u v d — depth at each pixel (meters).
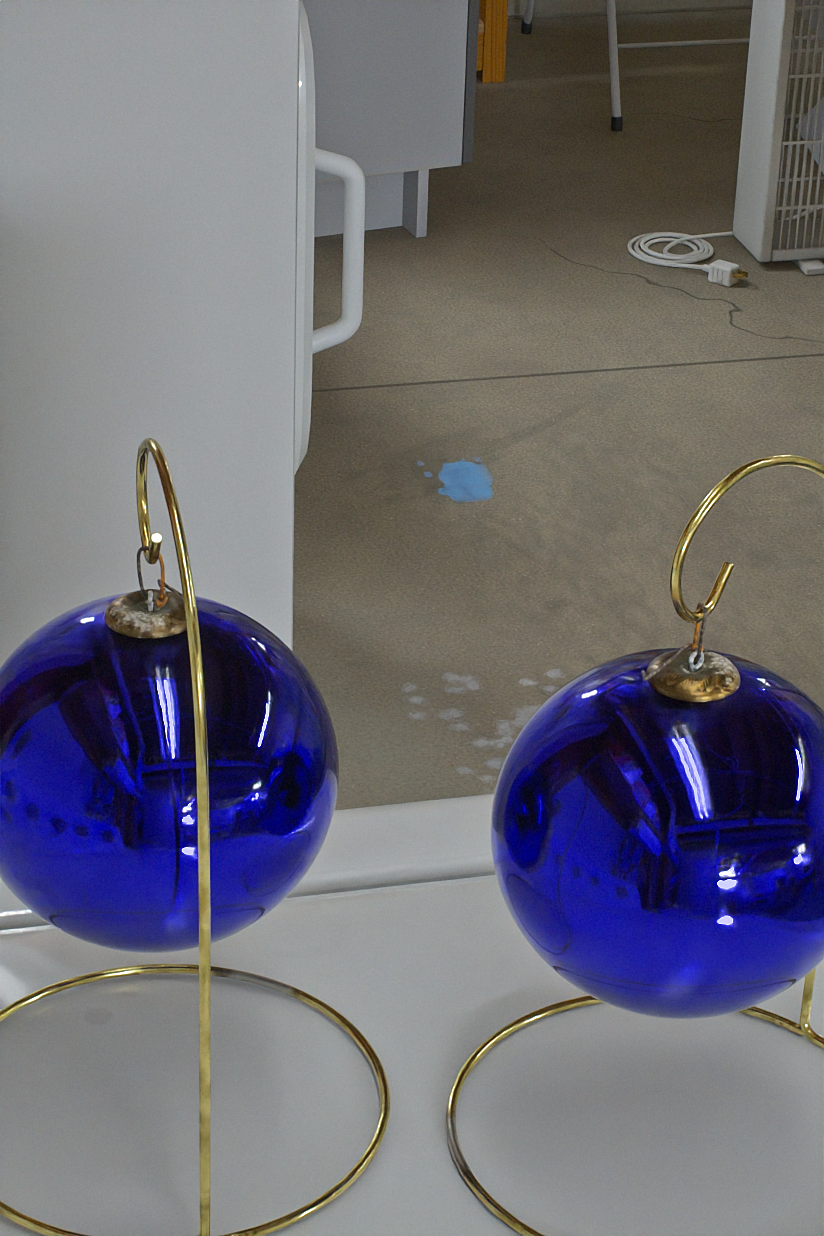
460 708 2.850
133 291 2.199
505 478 3.323
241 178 2.177
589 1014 0.858
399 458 3.363
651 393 3.553
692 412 3.506
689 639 2.992
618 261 3.949
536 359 3.637
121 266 2.187
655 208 4.141
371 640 2.969
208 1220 0.752
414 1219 0.773
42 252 2.166
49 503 2.268
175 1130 0.803
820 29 3.837
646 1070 0.834
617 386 3.569
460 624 3.005
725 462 3.381
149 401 2.247
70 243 2.168
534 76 4.674
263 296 2.228
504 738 2.797
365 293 3.816
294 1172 0.789
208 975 0.713
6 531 2.271
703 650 0.735
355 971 0.873
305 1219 0.771
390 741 2.789
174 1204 0.775
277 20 2.124
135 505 2.288
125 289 2.197
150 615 0.740
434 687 2.886
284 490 2.314
